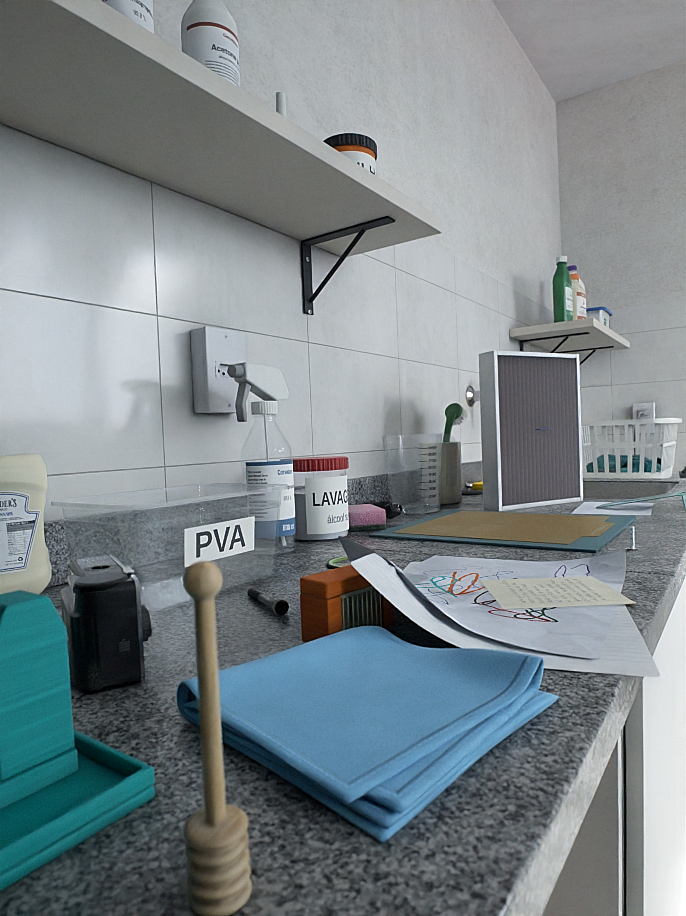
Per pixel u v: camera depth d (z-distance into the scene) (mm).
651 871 649
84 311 685
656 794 681
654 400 2268
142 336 751
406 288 1329
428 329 1417
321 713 291
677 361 2215
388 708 294
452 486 1233
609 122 2302
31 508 470
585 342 2069
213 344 805
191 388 816
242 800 239
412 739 262
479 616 463
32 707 240
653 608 470
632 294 2292
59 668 250
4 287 610
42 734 243
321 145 721
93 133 635
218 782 184
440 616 437
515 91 1989
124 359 729
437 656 358
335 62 1111
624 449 2339
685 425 2211
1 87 543
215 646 185
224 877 178
